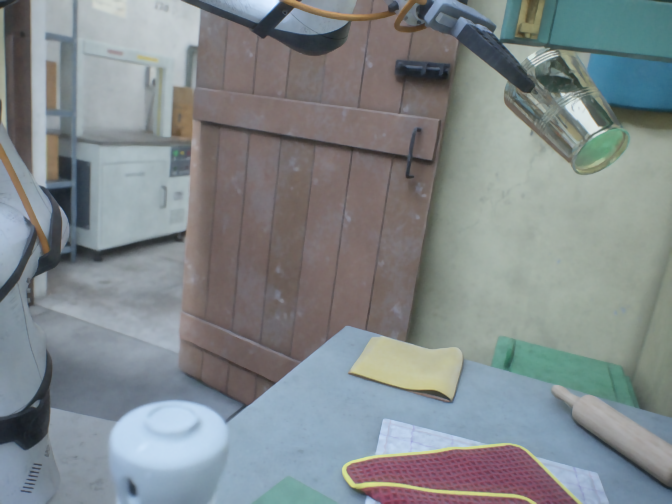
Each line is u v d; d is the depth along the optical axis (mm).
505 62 598
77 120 3267
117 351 2321
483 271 1694
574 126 558
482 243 1680
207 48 1880
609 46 540
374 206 1615
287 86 1723
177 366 2263
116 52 3425
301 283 1805
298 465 564
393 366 803
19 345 633
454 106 1637
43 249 641
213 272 2022
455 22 614
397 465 573
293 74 1705
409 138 1509
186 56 4572
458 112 1636
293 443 600
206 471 308
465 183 1666
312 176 1719
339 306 1736
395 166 1559
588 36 541
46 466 713
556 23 542
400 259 1593
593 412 689
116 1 3793
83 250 3596
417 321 1810
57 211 700
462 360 844
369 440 624
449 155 1670
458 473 574
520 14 541
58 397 1937
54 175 3162
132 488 324
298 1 655
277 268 1854
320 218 1726
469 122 1629
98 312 2679
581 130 552
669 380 1198
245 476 537
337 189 1676
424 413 698
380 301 1651
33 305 2660
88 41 3218
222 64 1854
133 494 319
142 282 3162
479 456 608
